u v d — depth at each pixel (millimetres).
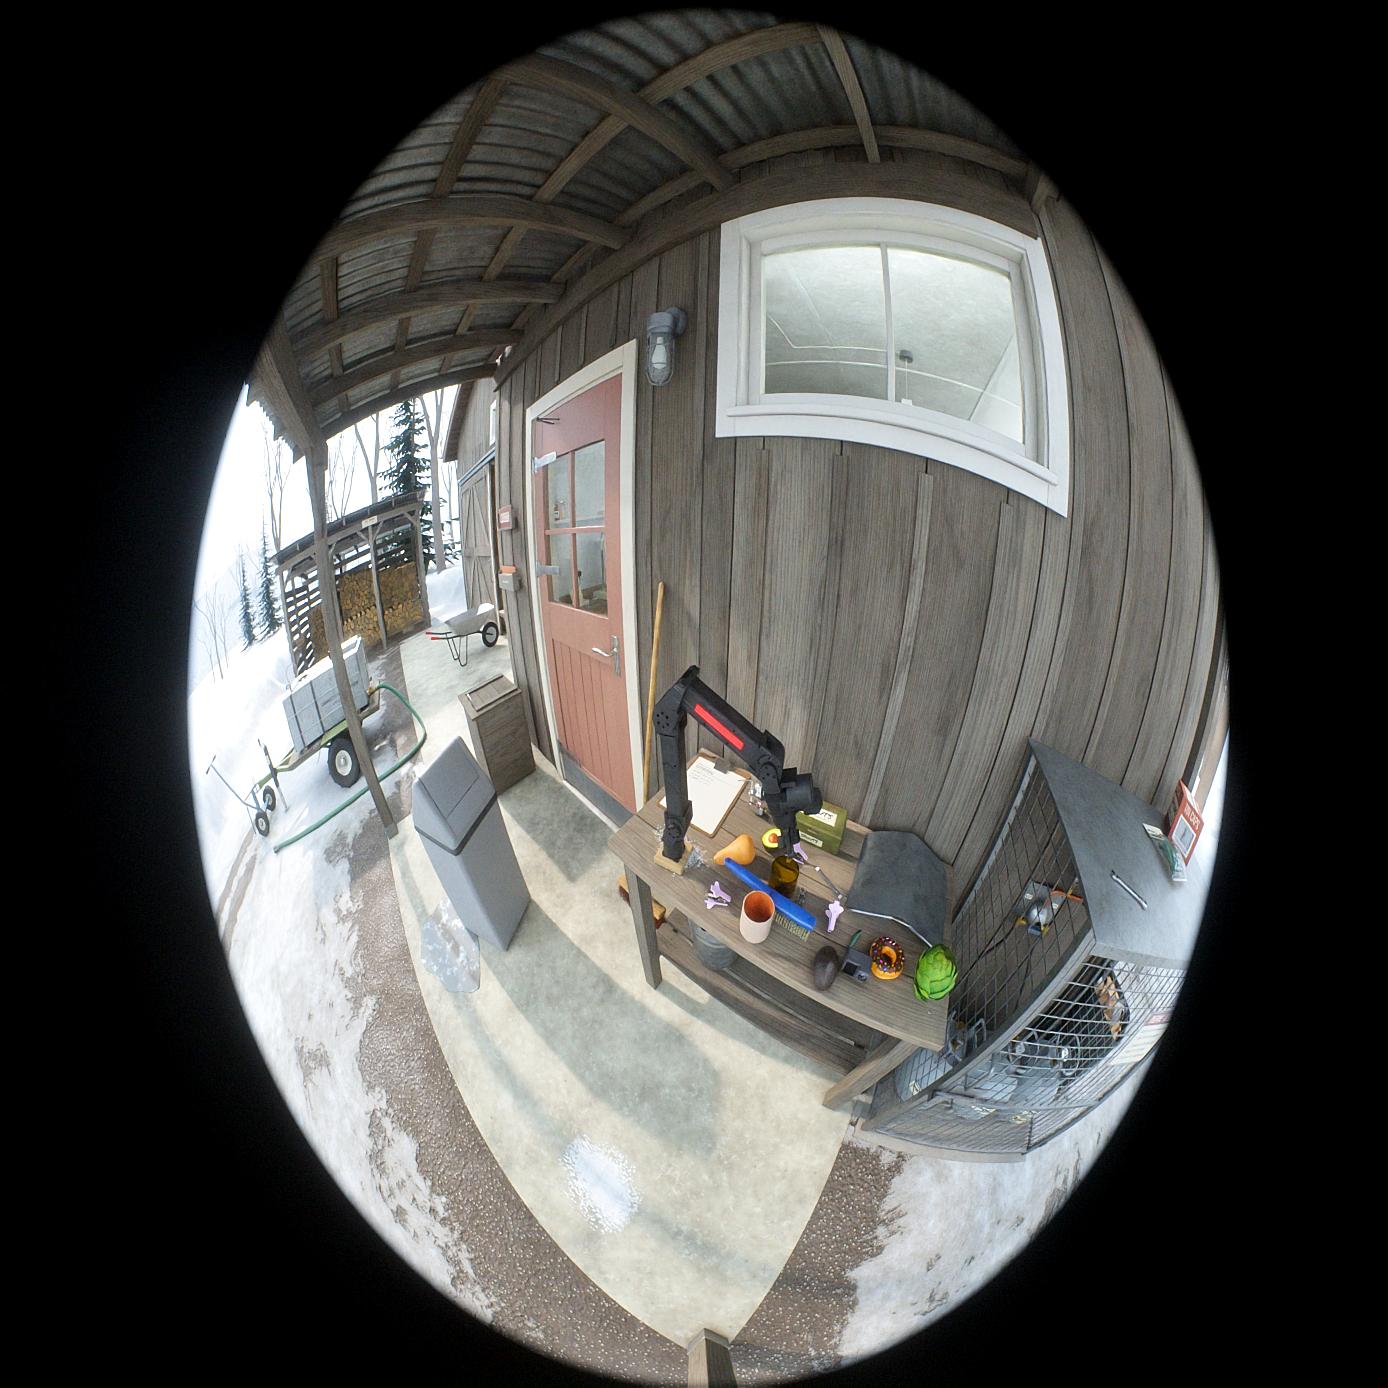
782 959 672
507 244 556
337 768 1579
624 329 988
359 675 1895
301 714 1219
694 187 570
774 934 727
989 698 673
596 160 352
